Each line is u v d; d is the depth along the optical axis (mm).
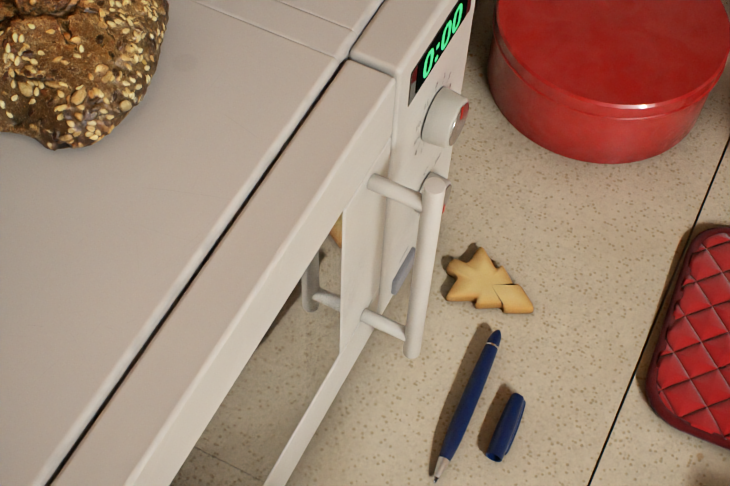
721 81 959
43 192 523
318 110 558
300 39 582
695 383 783
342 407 777
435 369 795
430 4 603
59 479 447
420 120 661
